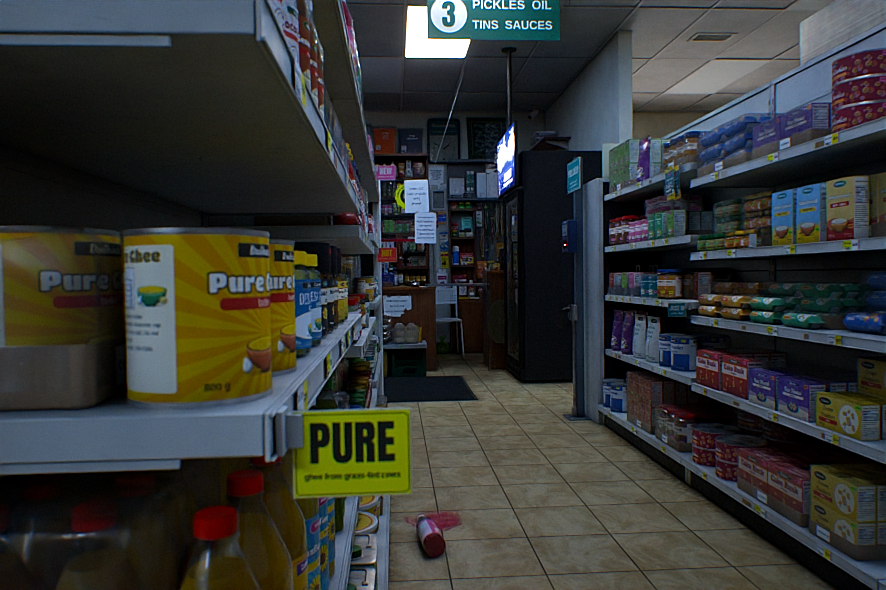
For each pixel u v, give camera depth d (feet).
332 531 3.269
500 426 13.768
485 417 14.664
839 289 7.077
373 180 10.389
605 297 13.687
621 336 13.237
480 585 6.707
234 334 1.552
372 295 9.595
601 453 11.583
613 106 19.433
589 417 14.413
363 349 5.717
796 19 18.308
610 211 13.750
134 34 1.429
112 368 1.640
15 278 1.509
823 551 6.513
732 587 6.588
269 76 1.738
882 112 6.272
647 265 13.830
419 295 21.894
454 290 27.394
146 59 1.591
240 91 1.873
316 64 2.838
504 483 9.988
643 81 23.945
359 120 6.134
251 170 3.237
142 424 1.441
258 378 1.614
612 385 12.978
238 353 1.560
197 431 1.450
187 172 3.269
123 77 1.729
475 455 11.569
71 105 1.997
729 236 9.252
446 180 27.885
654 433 11.102
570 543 7.723
